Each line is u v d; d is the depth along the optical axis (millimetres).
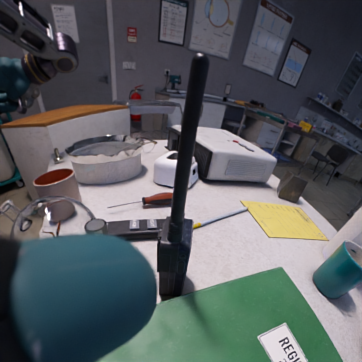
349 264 248
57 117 645
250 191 445
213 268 301
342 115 2006
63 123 654
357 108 1940
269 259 335
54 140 696
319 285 319
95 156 294
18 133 651
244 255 326
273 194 466
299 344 230
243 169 402
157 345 198
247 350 214
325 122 2286
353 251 280
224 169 391
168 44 942
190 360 199
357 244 267
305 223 423
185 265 200
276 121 971
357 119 2095
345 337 296
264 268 322
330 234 435
